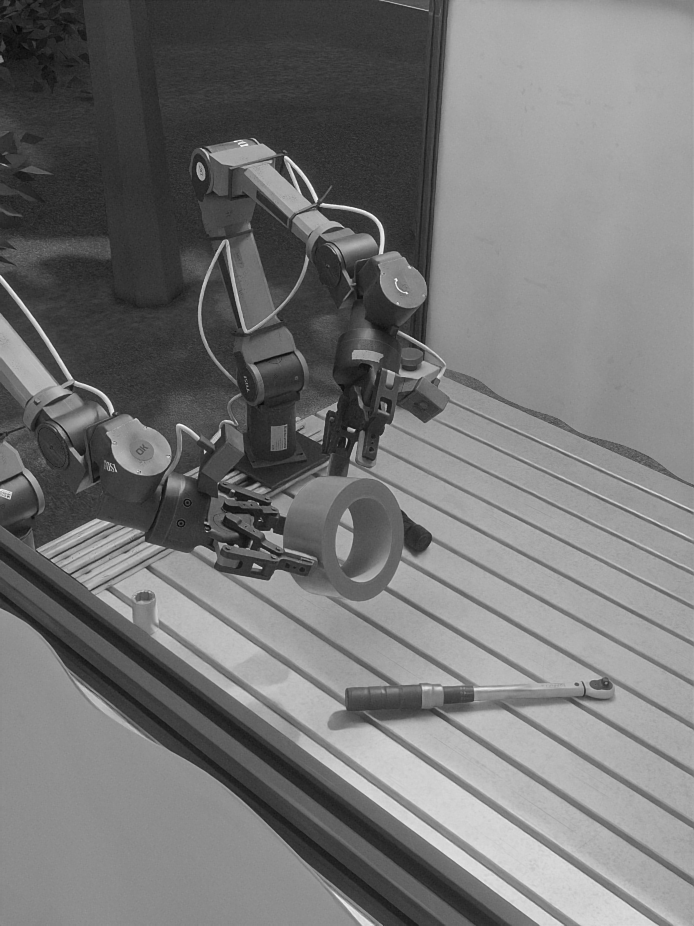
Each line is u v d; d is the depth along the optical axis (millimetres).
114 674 406
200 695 396
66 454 1159
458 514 1626
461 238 1843
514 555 1552
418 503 1646
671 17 1468
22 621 424
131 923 442
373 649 1393
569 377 1800
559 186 1671
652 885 1128
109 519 1161
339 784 364
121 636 419
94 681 419
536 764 1250
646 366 1703
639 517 1640
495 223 1794
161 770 380
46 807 481
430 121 1749
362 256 1372
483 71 1695
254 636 1409
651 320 1666
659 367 1689
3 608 451
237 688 1334
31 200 4447
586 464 1749
